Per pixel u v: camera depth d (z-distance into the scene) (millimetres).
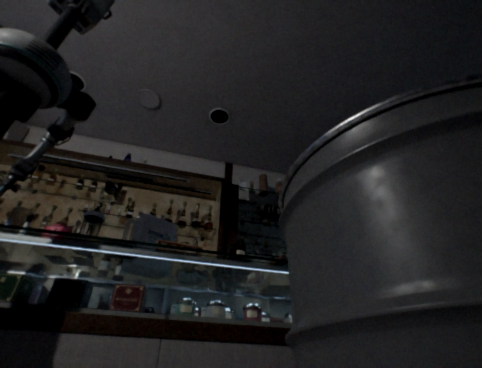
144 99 2486
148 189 2728
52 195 2444
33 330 744
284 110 2564
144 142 2946
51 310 799
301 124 2697
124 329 795
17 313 750
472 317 271
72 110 1029
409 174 380
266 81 2321
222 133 2818
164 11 1894
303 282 475
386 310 313
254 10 1878
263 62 2183
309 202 509
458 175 347
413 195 363
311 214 494
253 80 2316
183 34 2018
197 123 2715
